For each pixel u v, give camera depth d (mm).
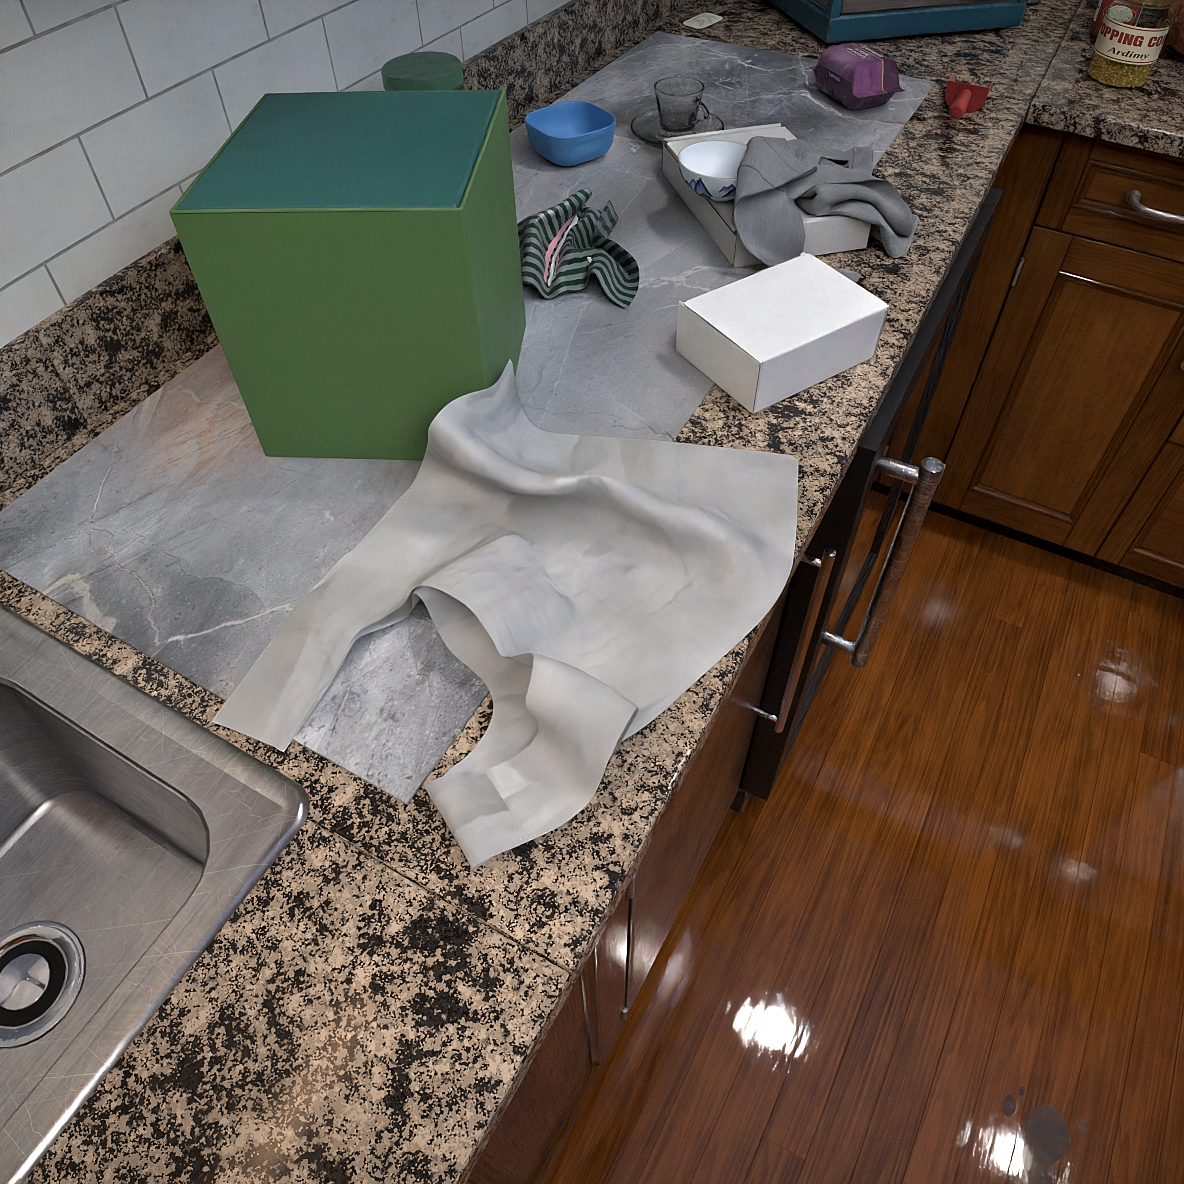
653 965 1320
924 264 902
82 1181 397
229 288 599
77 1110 417
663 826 788
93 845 666
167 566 650
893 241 898
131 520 682
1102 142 1197
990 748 1542
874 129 1115
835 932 1344
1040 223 1318
